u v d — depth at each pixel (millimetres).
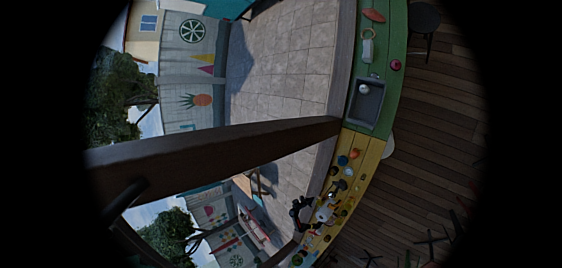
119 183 142
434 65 844
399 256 1257
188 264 2932
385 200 1523
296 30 2126
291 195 3078
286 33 2312
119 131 2719
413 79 1079
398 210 1368
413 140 1203
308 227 1099
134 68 3239
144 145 221
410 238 1175
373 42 681
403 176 1326
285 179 3139
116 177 136
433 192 1007
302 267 1794
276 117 2979
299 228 1010
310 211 1342
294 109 2554
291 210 1022
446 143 888
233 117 4775
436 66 829
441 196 917
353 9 654
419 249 1026
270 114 3116
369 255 1674
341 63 853
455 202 755
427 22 452
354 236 1935
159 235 2856
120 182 144
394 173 1419
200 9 1995
